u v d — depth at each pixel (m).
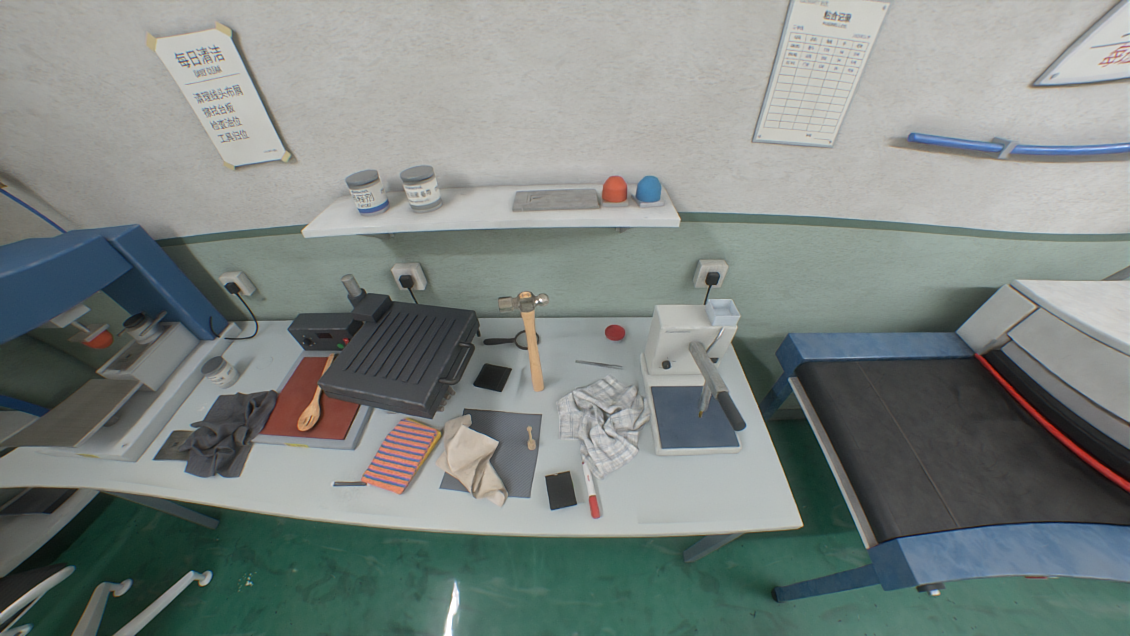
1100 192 0.762
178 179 0.806
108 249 0.761
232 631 1.092
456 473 0.780
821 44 0.590
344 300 1.157
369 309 0.900
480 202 0.784
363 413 0.904
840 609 1.121
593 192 0.788
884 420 0.835
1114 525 0.604
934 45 0.565
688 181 0.834
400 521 0.723
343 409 0.906
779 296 1.107
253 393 0.974
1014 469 0.704
